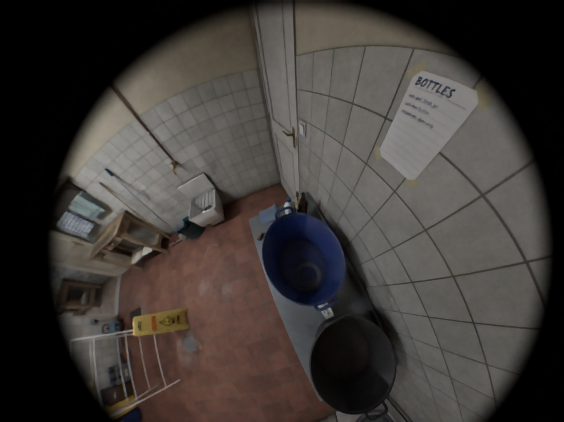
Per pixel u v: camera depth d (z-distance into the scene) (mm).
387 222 368
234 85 593
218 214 1430
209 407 799
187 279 1394
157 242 1363
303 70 286
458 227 165
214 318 1223
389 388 338
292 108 533
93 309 1076
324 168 587
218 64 407
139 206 985
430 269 261
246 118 901
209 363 1020
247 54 414
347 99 247
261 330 1187
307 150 651
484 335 124
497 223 93
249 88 661
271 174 1717
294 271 793
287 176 1398
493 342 102
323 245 757
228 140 1024
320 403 870
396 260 387
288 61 304
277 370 1026
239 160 1300
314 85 304
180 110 559
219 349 1092
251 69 526
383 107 184
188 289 1344
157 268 1456
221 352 1080
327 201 732
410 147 190
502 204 79
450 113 89
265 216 953
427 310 295
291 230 775
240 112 825
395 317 476
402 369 486
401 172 244
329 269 735
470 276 158
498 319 99
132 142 499
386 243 410
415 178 217
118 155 482
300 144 690
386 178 297
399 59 87
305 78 310
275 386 956
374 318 638
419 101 117
